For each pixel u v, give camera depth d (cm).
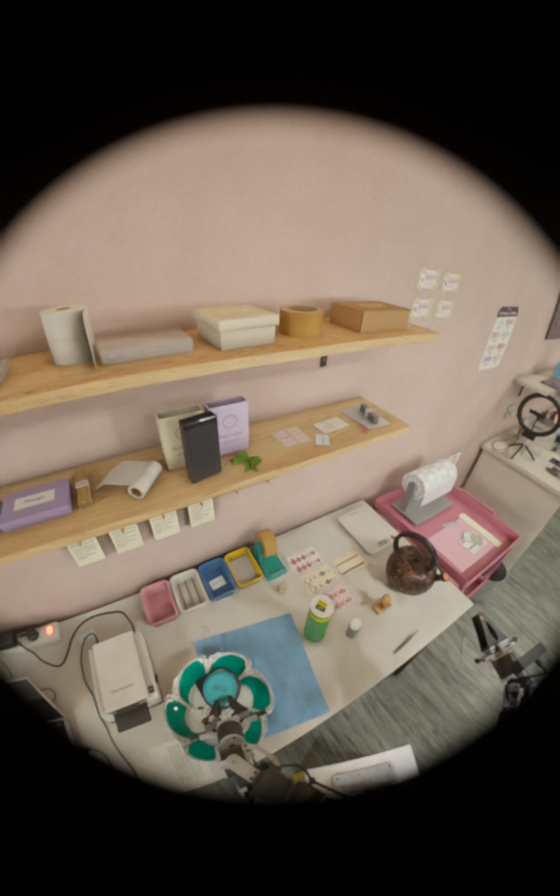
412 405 121.8
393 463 139.6
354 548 118.5
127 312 56.6
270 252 63.5
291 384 86.0
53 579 80.9
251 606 98.4
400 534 100.7
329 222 65.6
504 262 103.2
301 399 90.8
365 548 116.4
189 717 70.6
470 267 95.7
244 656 80.5
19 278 44.5
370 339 62.3
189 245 55.4
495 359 137.3
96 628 88.9
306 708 74.7
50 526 53.4
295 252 66.0
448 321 105.0
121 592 97.5
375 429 85.4
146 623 91.8
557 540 214.1
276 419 88.1
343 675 81.7
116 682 69.2
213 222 55.0
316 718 72.7
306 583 105.5
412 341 68.4
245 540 115.3
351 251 72.3
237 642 88.7
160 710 72.4
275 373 81.3
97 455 69.1
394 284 84.3
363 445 80.9
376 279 80.5
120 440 70.1
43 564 76.7
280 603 99.6
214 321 50.2
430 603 99.8
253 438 79.6
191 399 73.5
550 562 197.7
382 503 142.8
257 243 61.1
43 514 53.1
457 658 149.4
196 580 104.3
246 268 63.0
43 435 60.5
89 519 55.4
